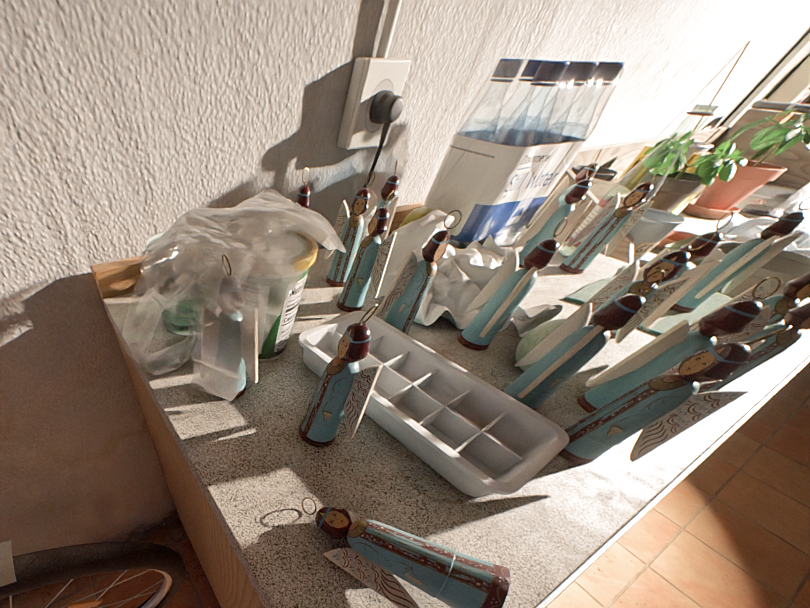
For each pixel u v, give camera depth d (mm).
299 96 403
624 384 287
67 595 1025
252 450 278
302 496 251
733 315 229
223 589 580
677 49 663
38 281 416
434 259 313
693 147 822
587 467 273
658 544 1166
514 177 451
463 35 443
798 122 662
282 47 361
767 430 1531
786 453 1445
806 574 1111
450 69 470
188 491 442
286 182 475
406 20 398
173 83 341
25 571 331
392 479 262
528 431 270
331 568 217
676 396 214
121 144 358
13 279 401
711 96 856
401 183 577
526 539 232
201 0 308
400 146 522
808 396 1692
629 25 565
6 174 331
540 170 462
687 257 277
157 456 847
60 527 878
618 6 527
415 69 446
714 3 619
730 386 344
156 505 1062
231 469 265
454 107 518
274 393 323
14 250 380
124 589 1038
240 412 306
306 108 417
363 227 418
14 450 600
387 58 402
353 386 225
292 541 228
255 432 291
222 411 306
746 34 734
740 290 495
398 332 336
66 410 591
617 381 291
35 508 762
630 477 268
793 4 738
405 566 182
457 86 494
